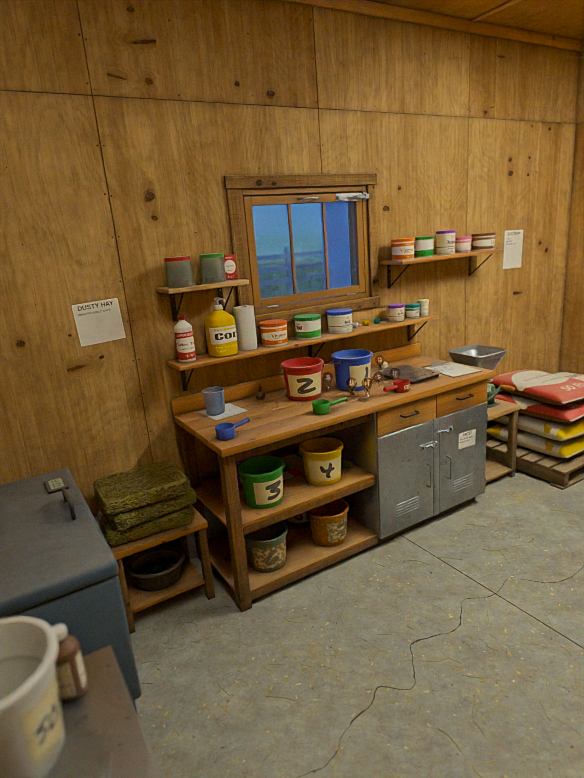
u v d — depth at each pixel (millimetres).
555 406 3657
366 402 2806
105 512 2520
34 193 2310
